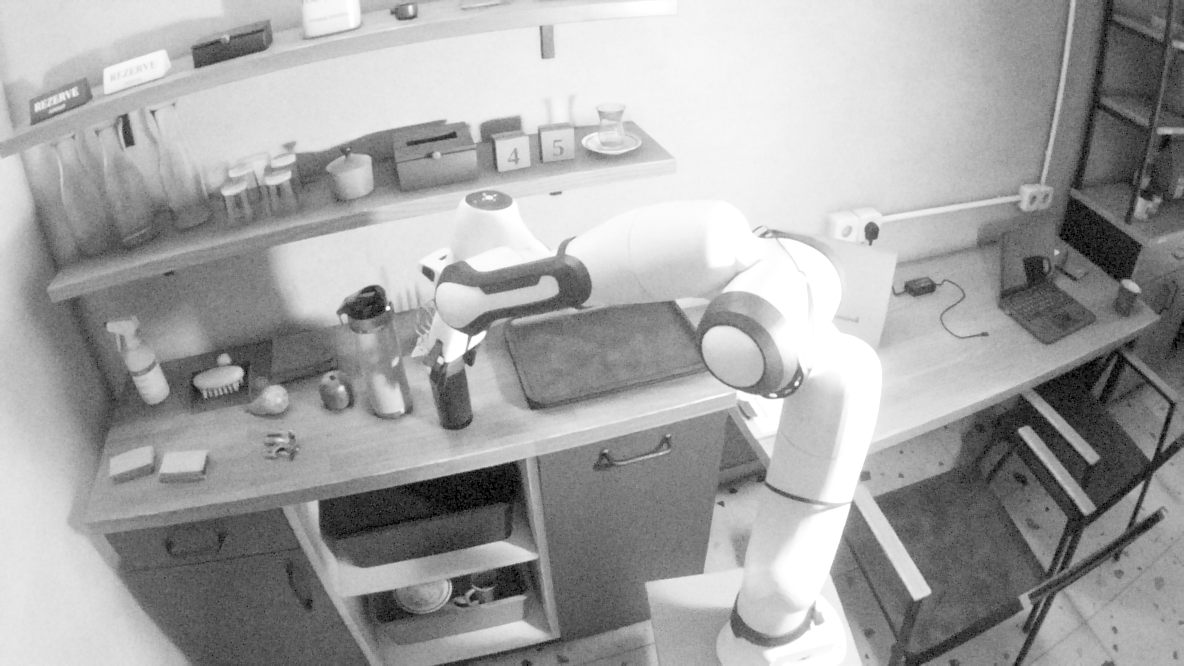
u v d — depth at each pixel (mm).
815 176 1712
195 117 1182
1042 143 1909
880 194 1810
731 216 713
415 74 1291
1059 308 1725
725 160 1610
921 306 1787
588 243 788
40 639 811
